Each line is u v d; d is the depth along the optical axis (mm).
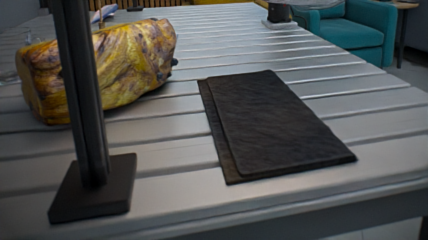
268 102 371
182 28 816
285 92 395
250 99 380
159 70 412
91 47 220
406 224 997
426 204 281
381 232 972
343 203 246
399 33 2525
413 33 2381
